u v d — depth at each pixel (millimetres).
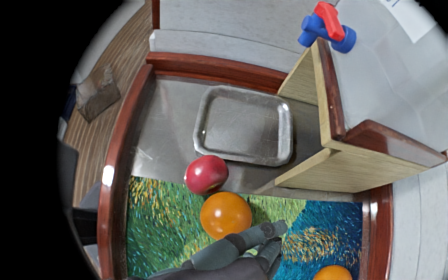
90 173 897
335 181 315
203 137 346
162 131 325
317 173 272
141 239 257
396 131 152
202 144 339
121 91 1128
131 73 1192
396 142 160
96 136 975
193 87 370
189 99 360
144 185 286
